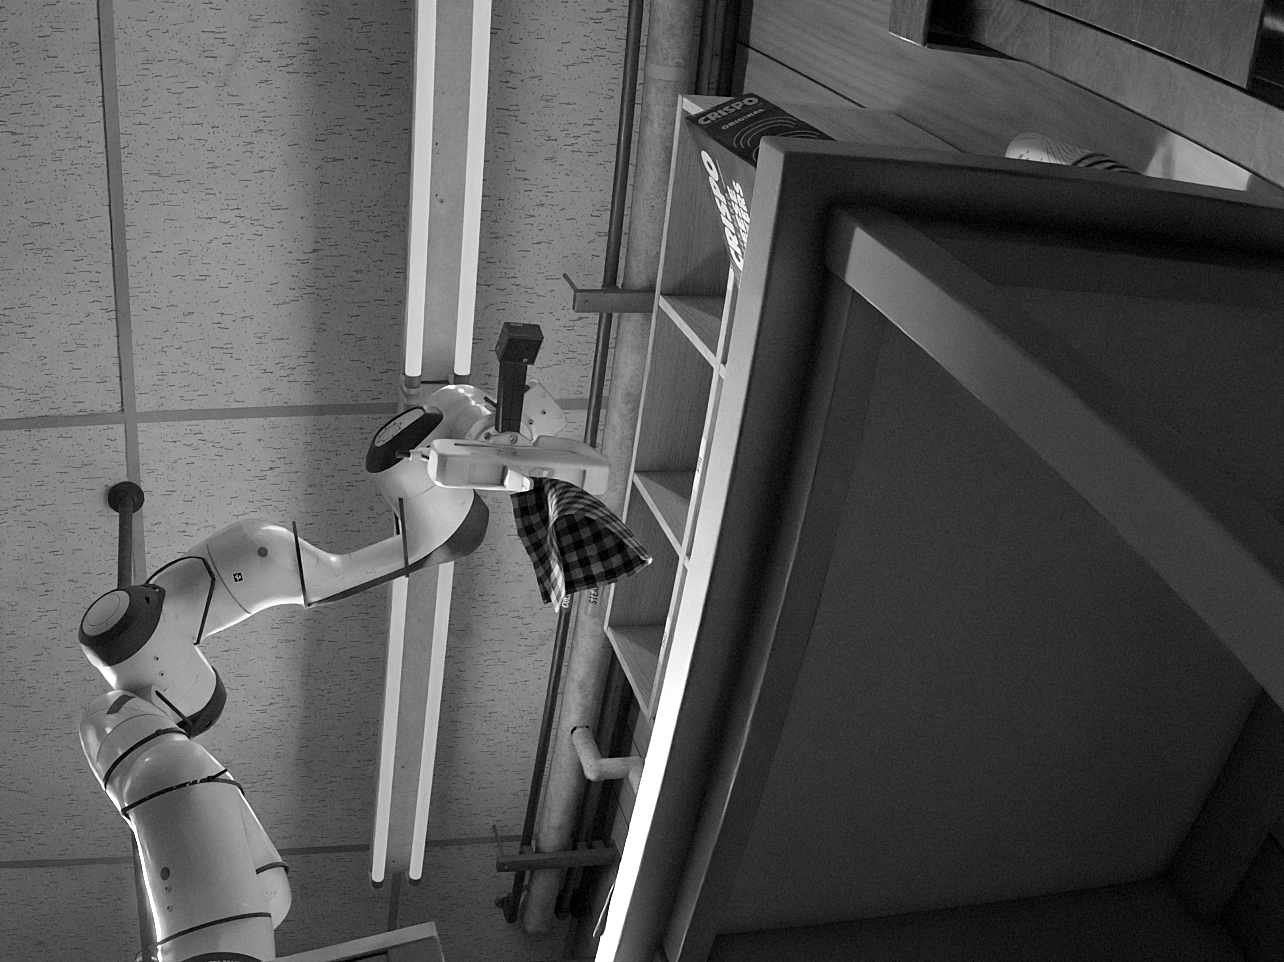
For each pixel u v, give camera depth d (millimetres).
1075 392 507
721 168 897
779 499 845
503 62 2174
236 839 1255
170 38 2140
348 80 2192
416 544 1581
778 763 994
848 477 792
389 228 2364
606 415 2525
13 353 2494
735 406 818
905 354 781
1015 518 859
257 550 1574
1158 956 1040
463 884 3419
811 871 1073
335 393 2568
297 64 2173
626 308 2312
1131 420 486
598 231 2369
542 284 2435
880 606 904
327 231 2364
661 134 2138
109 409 2576
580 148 2270
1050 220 721
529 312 2470
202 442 2624
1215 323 760
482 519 1562
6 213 2323
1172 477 446
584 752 2877
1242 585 405
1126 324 764
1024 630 922
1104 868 1103
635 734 3015
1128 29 489
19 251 2369
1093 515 859
